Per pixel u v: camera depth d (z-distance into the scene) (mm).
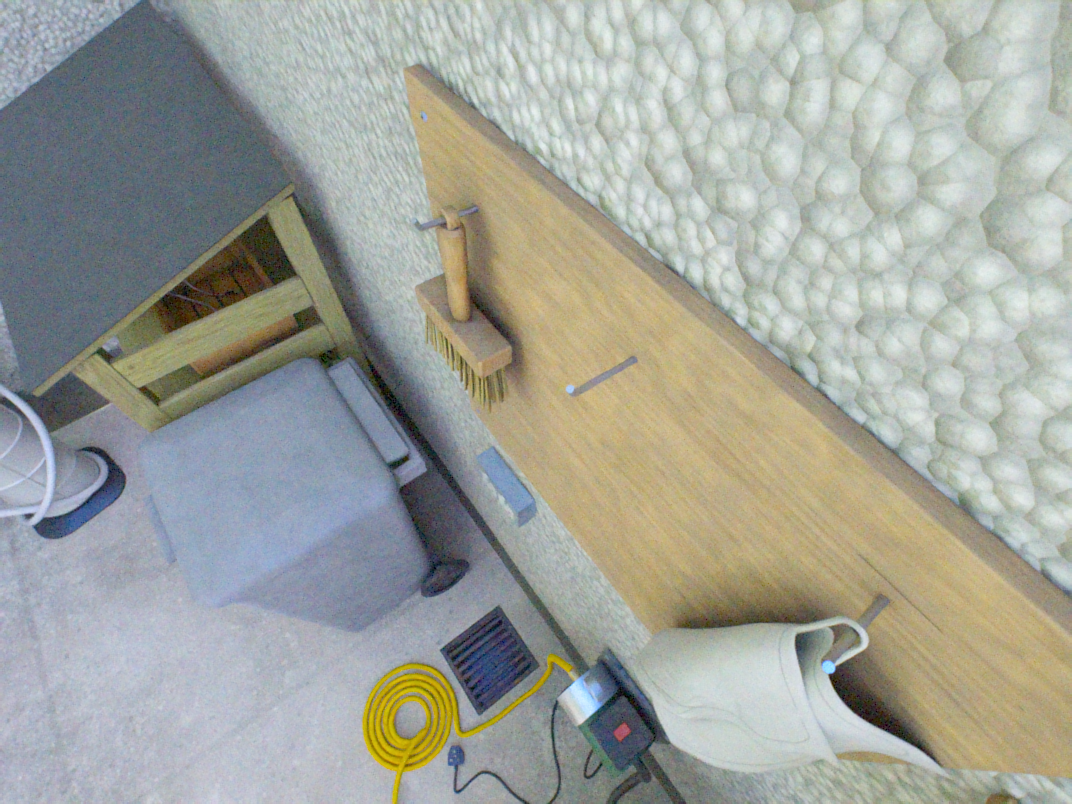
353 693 1759
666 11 254
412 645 1837
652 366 390
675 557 543
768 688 387
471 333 577
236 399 1270
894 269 230
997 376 218
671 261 343
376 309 1367
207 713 1727
